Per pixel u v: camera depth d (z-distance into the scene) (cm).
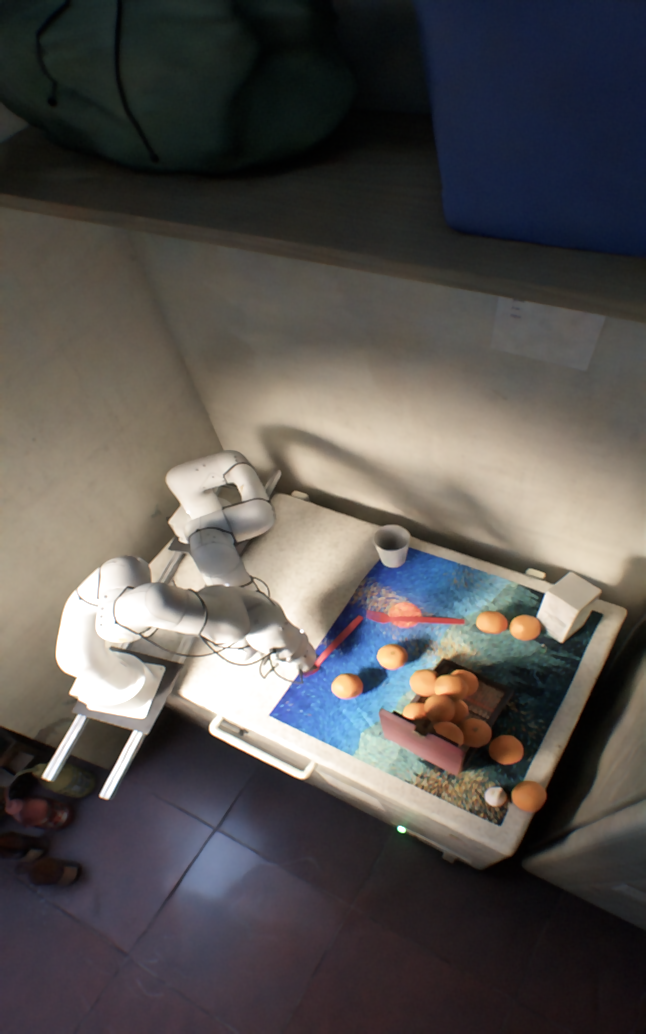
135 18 58.2
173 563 162.9
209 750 219.6
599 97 47.1
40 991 184.4
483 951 177.0
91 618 124.5
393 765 129.2
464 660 140.2
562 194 55.0
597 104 47.5
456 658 140.7
